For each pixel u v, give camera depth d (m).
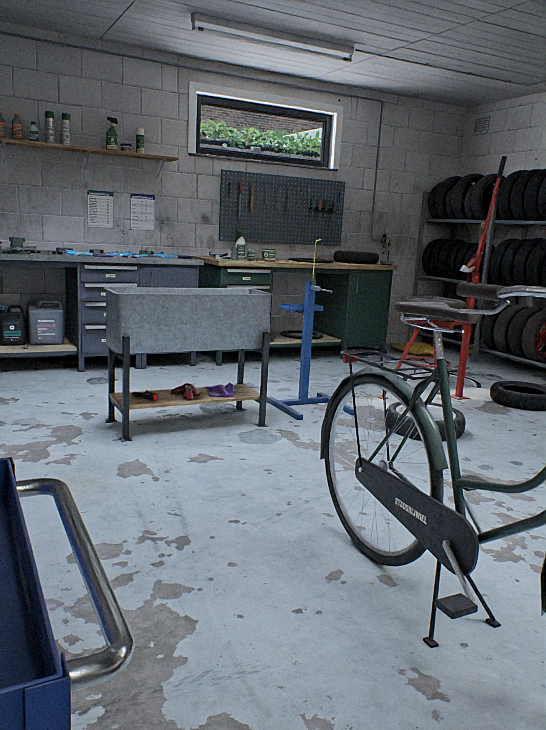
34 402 4.007
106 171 5.177
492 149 6.394
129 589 2.050
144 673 1.679
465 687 1.698
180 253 5.607
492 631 1.944
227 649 1.789
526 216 5.581
